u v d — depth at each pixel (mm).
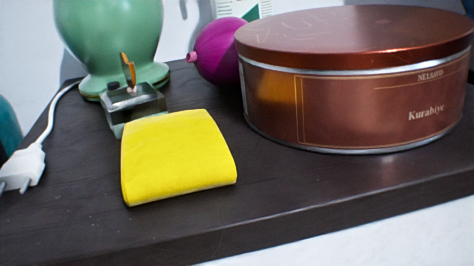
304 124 267
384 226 252
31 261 202
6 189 275
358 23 305
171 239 210
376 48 233
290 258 247
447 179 231
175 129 287
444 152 251
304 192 232
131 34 394
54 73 585
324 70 244
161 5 422
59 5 381
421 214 254
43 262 202
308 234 227
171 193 237
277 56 257
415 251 269
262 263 244
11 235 226
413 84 238
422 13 317
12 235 225
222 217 220
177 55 604
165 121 305
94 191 261
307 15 362
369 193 224
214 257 220
